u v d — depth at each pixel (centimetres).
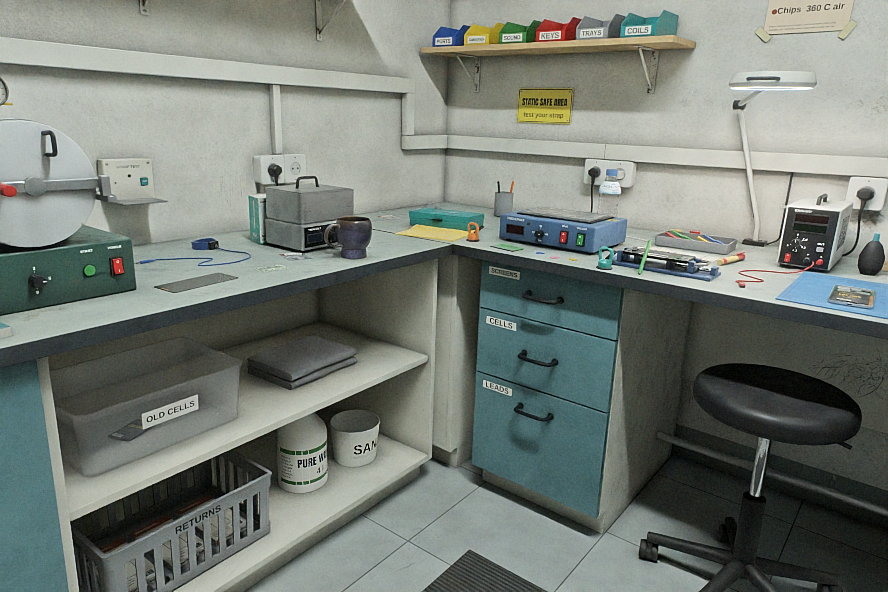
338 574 161.5
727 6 186.3
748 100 176.7
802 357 190.3
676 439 199.8
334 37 202.6
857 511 191.7
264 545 156.6
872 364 179.9
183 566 148.2
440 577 161.0
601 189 190.3
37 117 142.4
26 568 107.3
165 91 163.4
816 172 178.0
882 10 165.4
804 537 182.9
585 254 171.3
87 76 148.6
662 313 183.9
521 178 239.4
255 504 163.4
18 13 136.3
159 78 161.6
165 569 147.2
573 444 172.7
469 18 239.8
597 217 177.6
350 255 156.8
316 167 206.9
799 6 175.5
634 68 205.8
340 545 172.0
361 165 222.7
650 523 185.9
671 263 153.5
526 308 173.4
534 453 181.5
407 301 191.7
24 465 103.6
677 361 206.2
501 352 181.7
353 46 209.4
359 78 209.9
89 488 121.2
